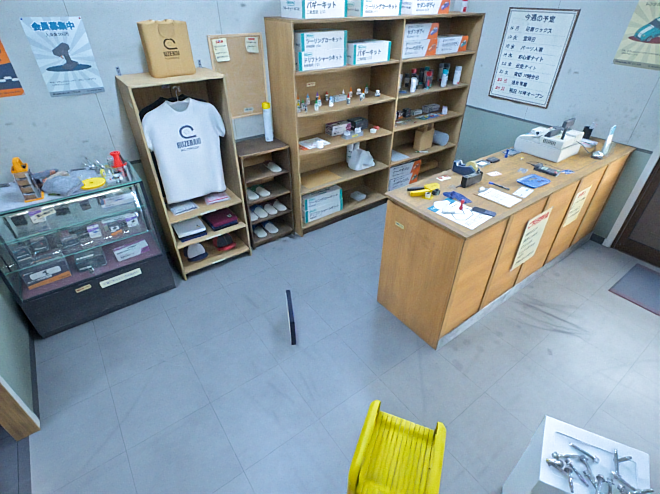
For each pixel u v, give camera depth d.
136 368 2.269
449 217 2.026
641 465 1.267
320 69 2.814
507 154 2.764
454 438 1.927
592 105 3.118
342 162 3.854
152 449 1.870
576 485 1.259
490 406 2.078
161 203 2.577
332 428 1.967
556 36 3.152
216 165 2.744
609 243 3.371
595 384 2.200
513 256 2.474
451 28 3.891
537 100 3.449
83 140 2.416
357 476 1.071
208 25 2.539
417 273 2.288
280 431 1.951
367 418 1.200
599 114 3.099
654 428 1.980
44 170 2.366
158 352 2.371
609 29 2.859
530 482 1.360
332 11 2.679
